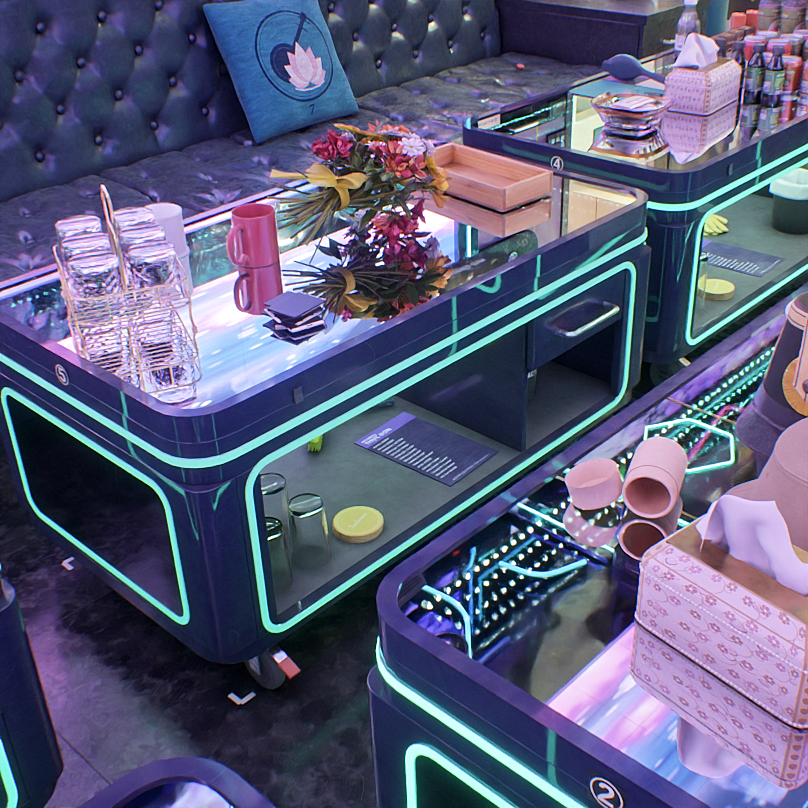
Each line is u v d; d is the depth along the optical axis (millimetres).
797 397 1384
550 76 3853
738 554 1040
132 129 3170
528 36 4157
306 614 1822
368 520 2001
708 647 1049
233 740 1783
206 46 3287
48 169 3021
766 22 3139
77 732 1810
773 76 2805
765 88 2833
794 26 3093
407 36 3878
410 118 3478
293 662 1810
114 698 1874
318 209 1951
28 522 2334
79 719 1835
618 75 3052
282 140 3280
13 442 1986
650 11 3835
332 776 1711
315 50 3372
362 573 1901
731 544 1037
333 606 2063
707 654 1053
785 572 998
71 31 2960
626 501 1279
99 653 1973
